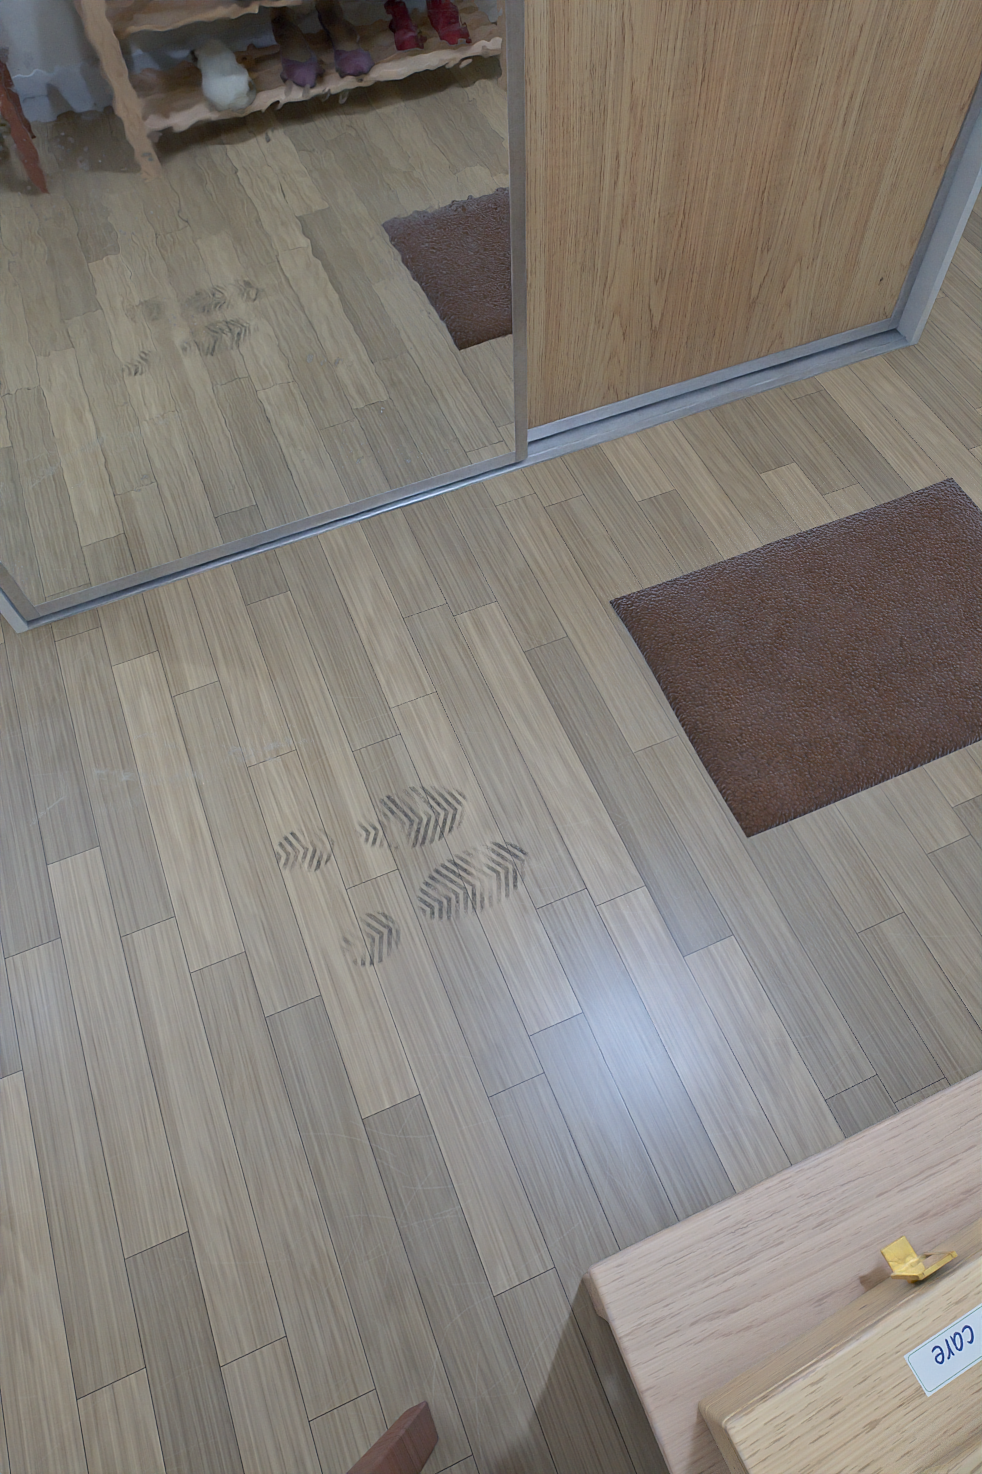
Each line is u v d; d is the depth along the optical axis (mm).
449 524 1523
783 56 1214
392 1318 984
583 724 1337
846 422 1627
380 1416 942
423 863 1237
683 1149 1062
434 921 1198
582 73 1130
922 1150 638
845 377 1683
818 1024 1128
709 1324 590
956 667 1362
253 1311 988
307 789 1292
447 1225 1027
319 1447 930
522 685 1370
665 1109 1083
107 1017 1143
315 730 1338
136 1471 922
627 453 1596
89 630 1430
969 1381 493
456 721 1342
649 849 1242
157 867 1238
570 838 1252
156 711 1357
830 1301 595
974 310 1771
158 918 1204
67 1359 969
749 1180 1045
